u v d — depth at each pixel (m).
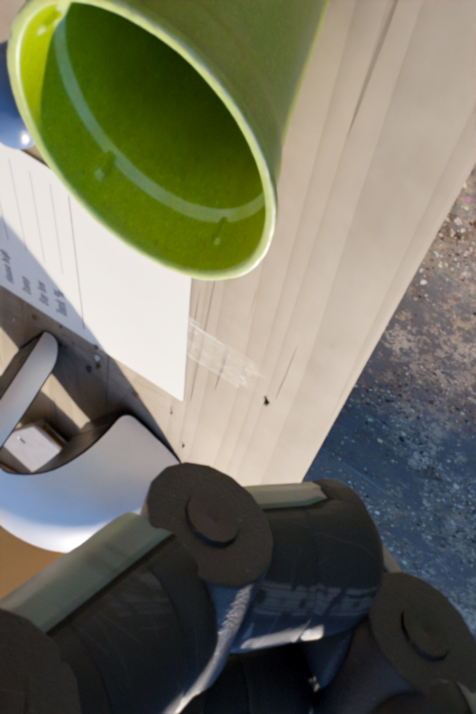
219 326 0.499
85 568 0.087
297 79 0.268
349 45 0.311
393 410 2.274
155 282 0.497
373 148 0.340
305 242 0.404
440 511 2.530
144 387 0.612
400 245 0.372
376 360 2.152
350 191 0.364
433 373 2.069
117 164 0.303
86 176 0.298
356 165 0.352
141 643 0.084
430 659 0.115
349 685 0.117
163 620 0.086
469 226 1.672
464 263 1.751
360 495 2.721
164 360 0.562
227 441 0.605
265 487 0.110
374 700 0.114
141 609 0.085
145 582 0.087
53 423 0.766
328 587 0.106
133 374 0.606
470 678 0.116
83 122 0.295
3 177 0.501
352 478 2.667
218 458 0.634
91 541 0.091
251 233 0.279
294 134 0.357
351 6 0.299
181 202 0.303
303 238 0.403
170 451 0.666
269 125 0.245
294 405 0.520
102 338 0.586
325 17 0.308
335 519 0.109
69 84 0.286
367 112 0.329
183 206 0.303
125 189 0.304
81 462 0.621
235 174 0.300
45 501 0.611
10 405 0.605
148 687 0.083
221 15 0.239
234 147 0.306
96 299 0.550
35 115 0.280
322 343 0.457
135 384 0.616
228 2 0.242
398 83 0.312
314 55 0.323
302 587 0.103
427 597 0.123
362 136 0.339
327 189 0.371
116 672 0.080
